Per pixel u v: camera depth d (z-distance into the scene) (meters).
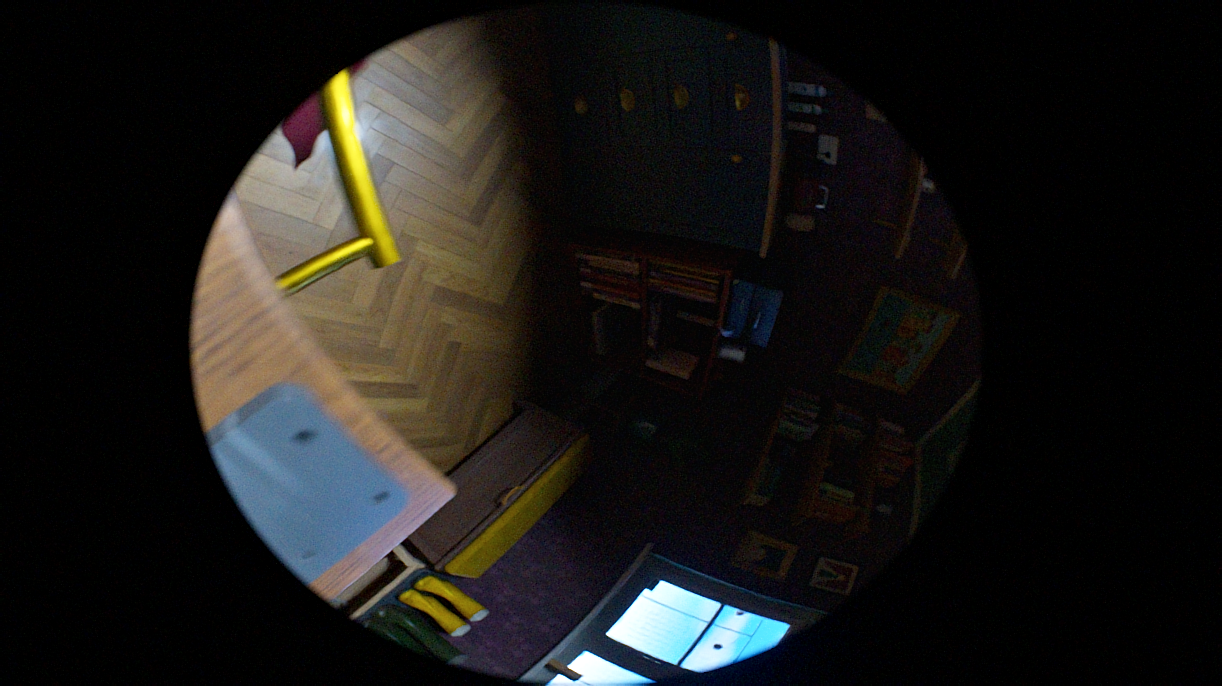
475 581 1.095
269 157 0.406
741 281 1.056
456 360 1.215
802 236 1.205
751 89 0.625
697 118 0.789
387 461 0.094
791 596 0.853
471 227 1.039
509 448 1.370
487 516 1.078
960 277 0.759
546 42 0.813
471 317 1.204
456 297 1.110
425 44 0.519
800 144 0.929
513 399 1.607
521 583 1.096
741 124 0.733
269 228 0.498
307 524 0.059
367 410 0.085
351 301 0.782
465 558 0.911
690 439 1.437
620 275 1.371
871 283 1.107
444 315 1.094
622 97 0.833
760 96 0.623
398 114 0.623
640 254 1.213
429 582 0.879
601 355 1.872
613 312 1.720
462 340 1.206
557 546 1.263
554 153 1.183
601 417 1.929
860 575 0.811
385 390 0.977
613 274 1.390
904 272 0.961
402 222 0.821
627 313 1.867
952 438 1.092
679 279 1.200
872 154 0.756
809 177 0.859
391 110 0.598
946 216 0.677
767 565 1.019
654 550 1.204
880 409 1.409
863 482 1.157
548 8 0.665
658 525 1.313
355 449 0.072
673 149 0.918
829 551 0.986
